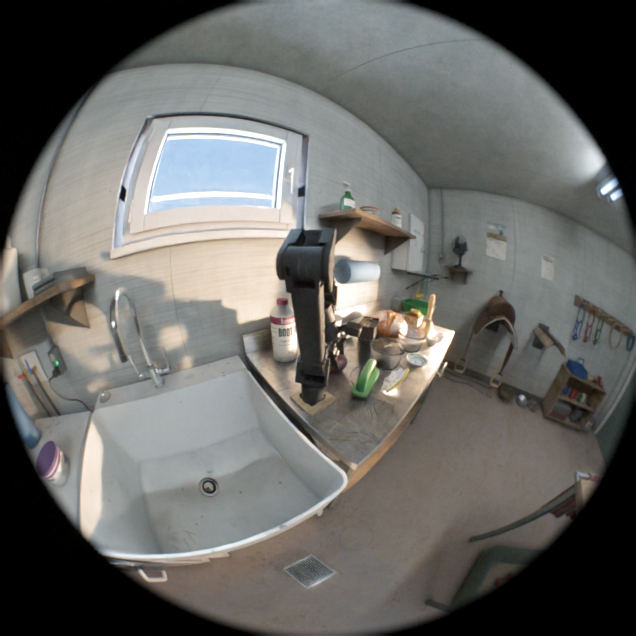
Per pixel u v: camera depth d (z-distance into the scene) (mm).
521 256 955
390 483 733
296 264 260
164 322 442
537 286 841
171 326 464
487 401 1221
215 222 496
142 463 242
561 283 507
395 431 924
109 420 186
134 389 331
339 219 754
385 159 953
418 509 473
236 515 240
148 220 305
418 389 495
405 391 493
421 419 1258
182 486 261
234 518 226
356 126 679
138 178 202
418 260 1337
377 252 1144
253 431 626
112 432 179
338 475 264
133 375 360
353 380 560
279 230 626
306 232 321
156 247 353
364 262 874
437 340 742
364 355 710
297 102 403
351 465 289
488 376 1492
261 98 301
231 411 566
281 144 526
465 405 1281
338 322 692
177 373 488
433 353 706
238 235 527
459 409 1255
